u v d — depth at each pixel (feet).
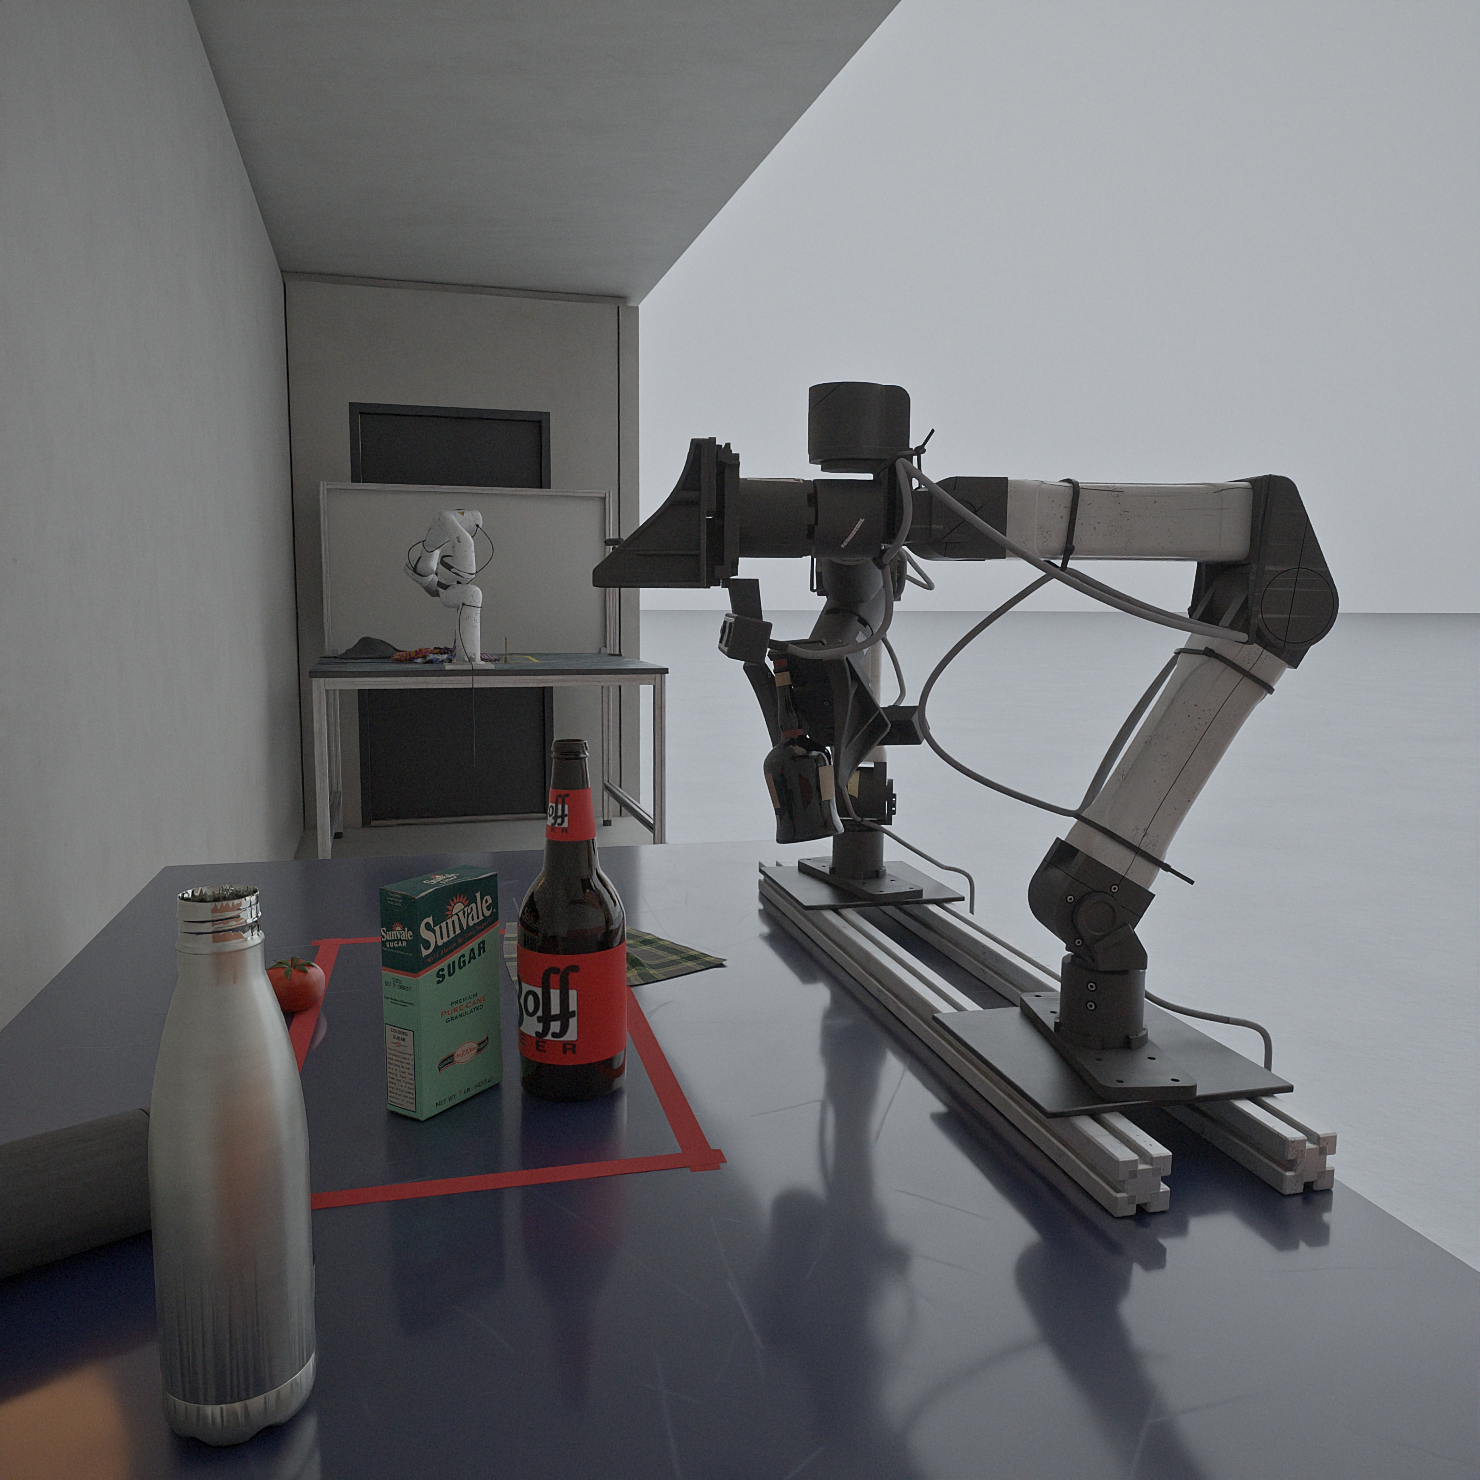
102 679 6.316
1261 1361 2.033
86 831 5.906
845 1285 2.248
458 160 13.899
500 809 20.660
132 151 7.460
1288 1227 2.467
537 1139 2.841
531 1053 3.037
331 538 18.606
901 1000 3.680
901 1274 2.286
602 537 19.784
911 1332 2.106
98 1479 1.743
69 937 5.550
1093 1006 2.941
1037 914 3.044
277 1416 1.827
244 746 12.211
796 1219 2.485
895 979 3.681
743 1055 3.370
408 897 2.865
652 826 16.412
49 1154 2.257
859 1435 1.846
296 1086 1.843
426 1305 2.175
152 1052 3.360
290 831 17.216
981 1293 2.225
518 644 19.606
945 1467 1.779
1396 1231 2.455
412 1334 2.089
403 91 12.002
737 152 13.584
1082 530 2.806
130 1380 1.962
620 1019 3.084
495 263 18.212
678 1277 2.270
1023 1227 2.460
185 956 1.759
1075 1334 2.103
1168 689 2.964
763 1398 1.929
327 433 19.053
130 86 7.454
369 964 4.172
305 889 5.221
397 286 19.238
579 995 2.990
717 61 11.276
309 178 14.540
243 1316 1.776
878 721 3.601
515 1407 1.904
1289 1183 2.594
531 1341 2.072
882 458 2.750
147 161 7.936
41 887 5.136
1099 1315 2.160
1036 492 2.766
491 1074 3.122
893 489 2.889
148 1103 3.025
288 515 18.372
